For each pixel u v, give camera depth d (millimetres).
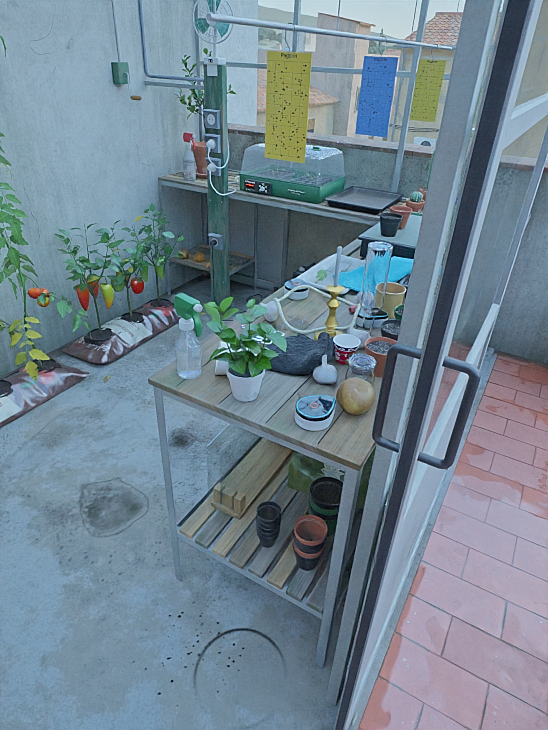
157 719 1267
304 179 2783
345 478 997
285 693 1330
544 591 1617
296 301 1580
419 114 1853
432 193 599
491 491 1987
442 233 615
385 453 823
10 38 2087
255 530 1467
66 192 2546
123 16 2527
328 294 1607
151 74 2737
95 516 1807
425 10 2355
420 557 1710
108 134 2662
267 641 1446
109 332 2774
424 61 1768
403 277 1653
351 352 1234
